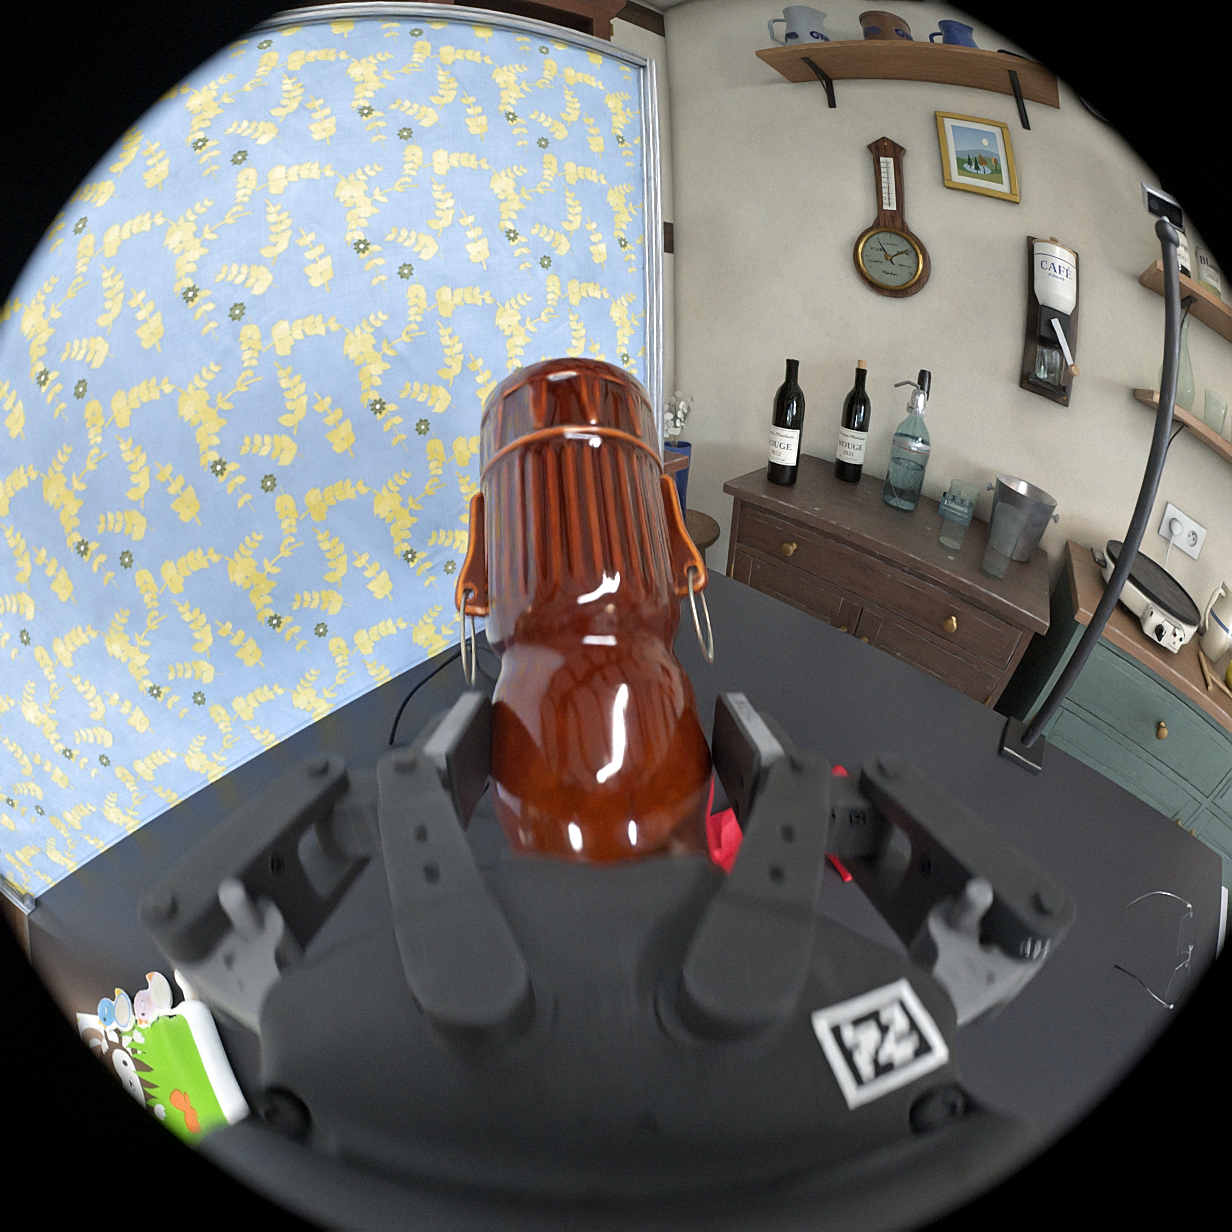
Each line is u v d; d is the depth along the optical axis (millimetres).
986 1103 89
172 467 235
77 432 142
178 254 145
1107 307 401
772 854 54
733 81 672
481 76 209
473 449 456
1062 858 245
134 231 93
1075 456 659
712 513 1663
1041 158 277
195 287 177
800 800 66
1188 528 420
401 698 469
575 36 203
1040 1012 135
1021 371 678
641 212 439
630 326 522
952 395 864
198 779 328
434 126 228
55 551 153
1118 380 473
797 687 475
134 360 164
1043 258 429
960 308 727
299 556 362
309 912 57
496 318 400
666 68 740
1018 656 659
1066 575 727
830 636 542
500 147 285
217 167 117
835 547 912
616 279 472
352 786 80
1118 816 249
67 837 167
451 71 187
